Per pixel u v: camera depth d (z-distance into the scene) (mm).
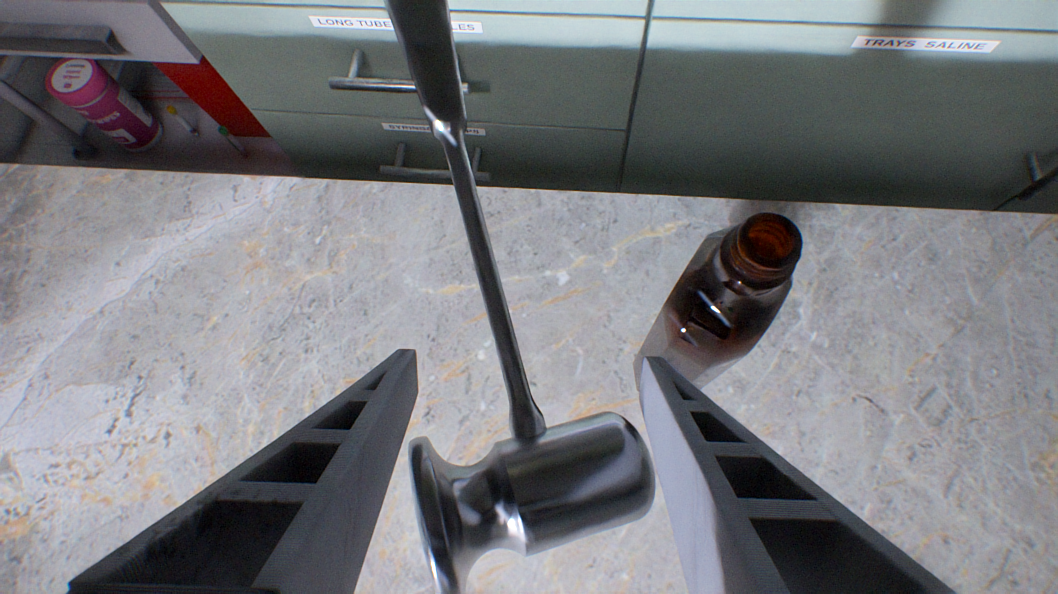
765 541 68
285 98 610
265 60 554
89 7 680
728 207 344
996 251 322
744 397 305
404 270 345
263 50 541
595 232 345
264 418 320
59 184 387
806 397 302
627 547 284
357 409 94
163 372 334
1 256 370
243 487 70
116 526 306
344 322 337
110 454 320
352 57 522
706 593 71
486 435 308
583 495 105
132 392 331
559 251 342
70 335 347
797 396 303
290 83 584
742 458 80
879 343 309
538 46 493
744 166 626
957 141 544
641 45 503
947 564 271
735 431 86
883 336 310
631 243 340
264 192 372
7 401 335
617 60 497
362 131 652
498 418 310
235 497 68
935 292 316
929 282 319
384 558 290
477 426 310
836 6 418
